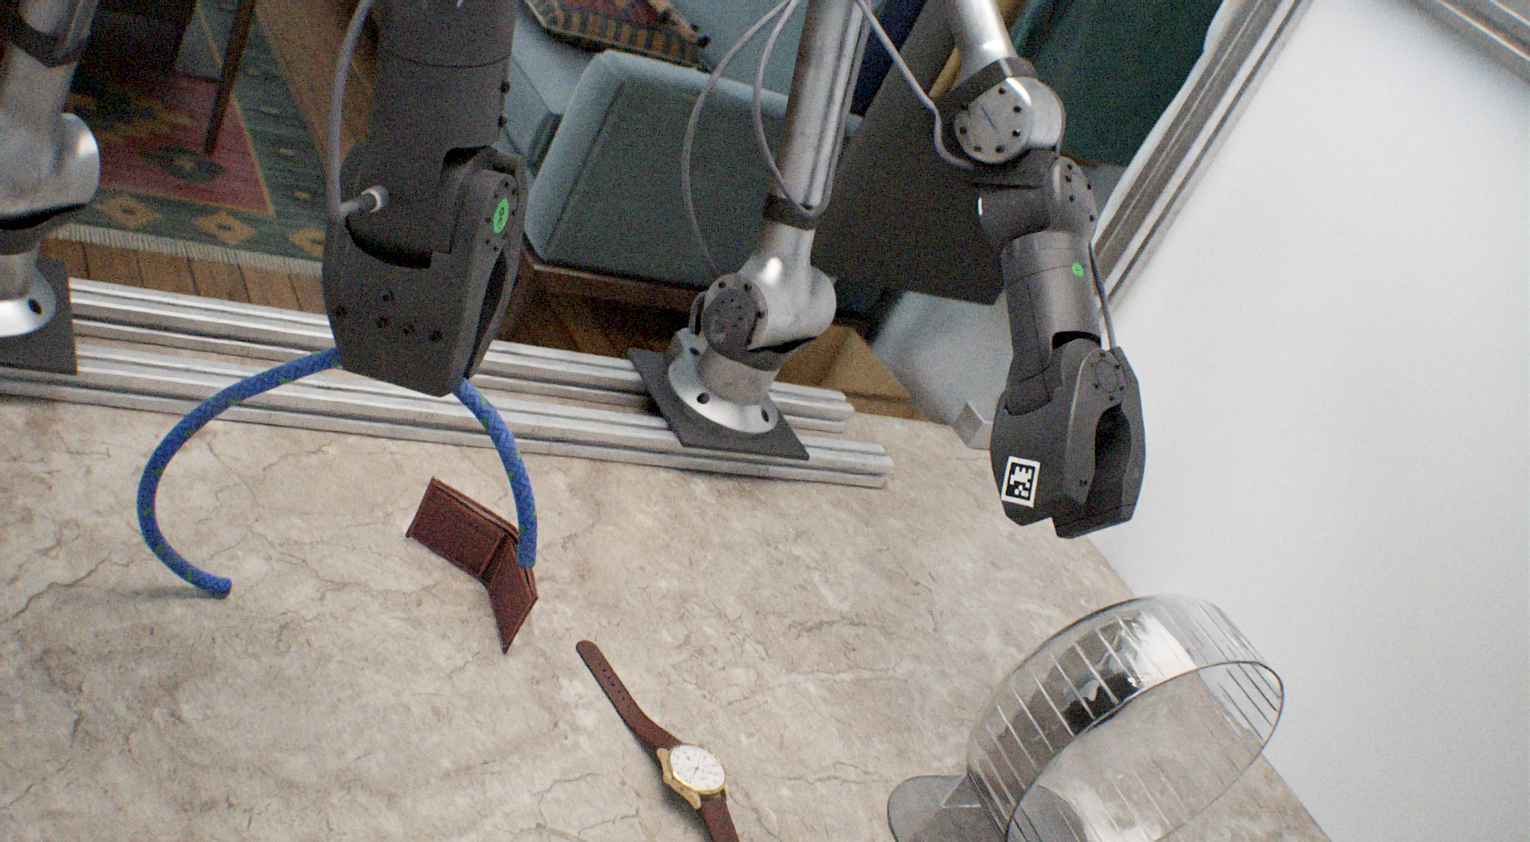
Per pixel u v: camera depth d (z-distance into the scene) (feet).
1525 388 3.650
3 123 2.747
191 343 3.457
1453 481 3.798
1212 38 6.305
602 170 8.657
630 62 8.532
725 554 3.811
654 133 8.639
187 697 2.596
